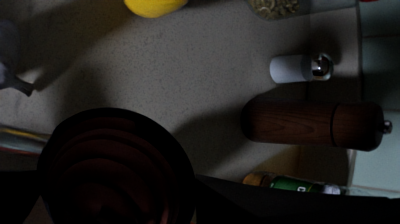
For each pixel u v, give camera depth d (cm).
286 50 40.8
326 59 32.0
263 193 5.7
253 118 33.8
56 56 23.2
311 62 32.8
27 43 21.5
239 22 35.3
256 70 37.1
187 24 30.9
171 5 22.6
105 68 25.9
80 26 24.3
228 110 34.5
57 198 8.7
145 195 9.1
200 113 32.2
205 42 32.4
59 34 23.2
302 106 29.5
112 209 8.6
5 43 16.3
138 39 27.7
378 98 35.3
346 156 36.7
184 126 31.0
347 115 24.8
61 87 23.6
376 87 35.8
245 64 36.0
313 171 40.7
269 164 39.1
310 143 29.1
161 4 22.2
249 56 36.3
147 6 22.7
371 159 35.0
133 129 10.6
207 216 7.6
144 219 9.2
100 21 25.4
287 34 41.0
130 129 10.6
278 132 31.3
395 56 33.3
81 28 24.4
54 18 22.8
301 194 5.2
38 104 22.4
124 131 10.3
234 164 35.3
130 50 27.3
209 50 32.7
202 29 32.1
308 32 44.4
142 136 10.6
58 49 23.3
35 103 22.3
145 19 28.1
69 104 24.1
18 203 9.3
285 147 41.0
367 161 35.4
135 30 27.5
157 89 29.1
